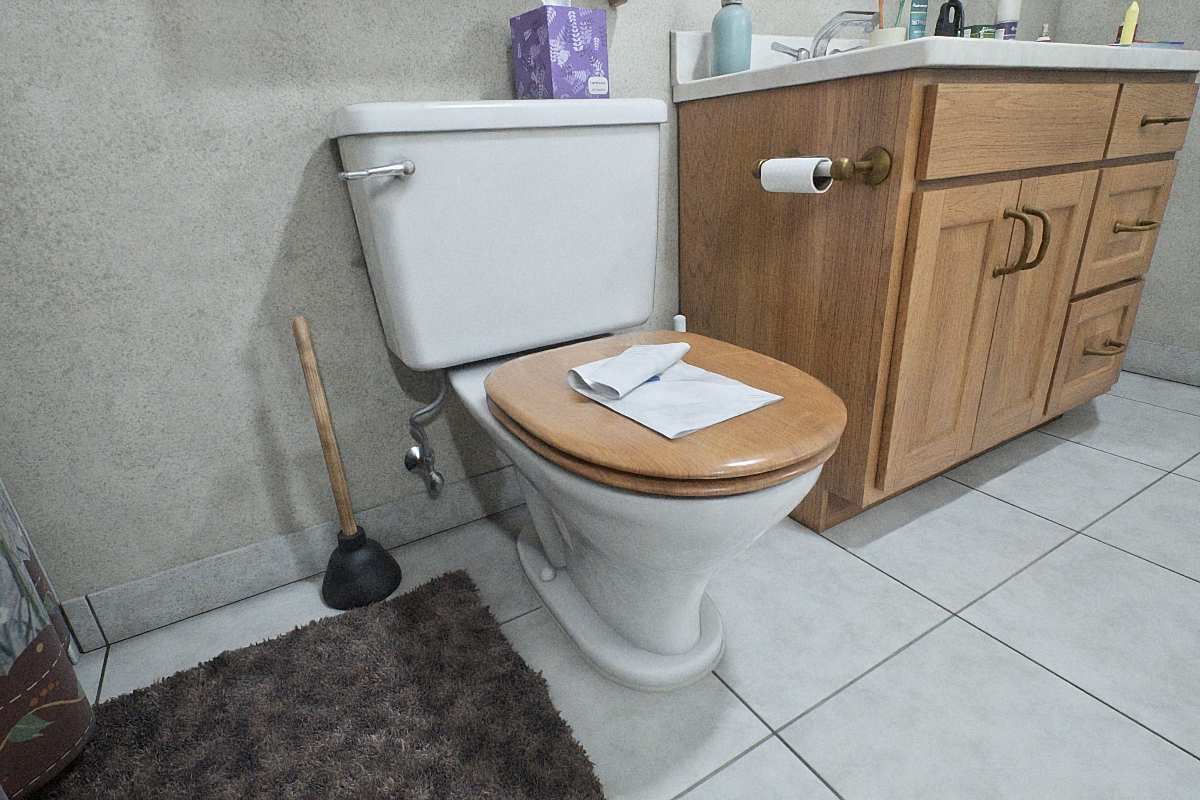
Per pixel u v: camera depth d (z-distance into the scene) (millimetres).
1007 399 1222
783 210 1085
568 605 992
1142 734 772
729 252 1227
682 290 1387
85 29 794
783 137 1048
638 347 824
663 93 1242
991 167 956
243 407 1020
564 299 1043
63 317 868
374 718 841
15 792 695
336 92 955
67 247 848
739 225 1186
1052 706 816
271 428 1052
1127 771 729
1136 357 1855
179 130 872
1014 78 951
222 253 941
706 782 744
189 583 1051
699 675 887
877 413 1030
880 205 924
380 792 742
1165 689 831
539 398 750
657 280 1371
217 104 885
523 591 1087
